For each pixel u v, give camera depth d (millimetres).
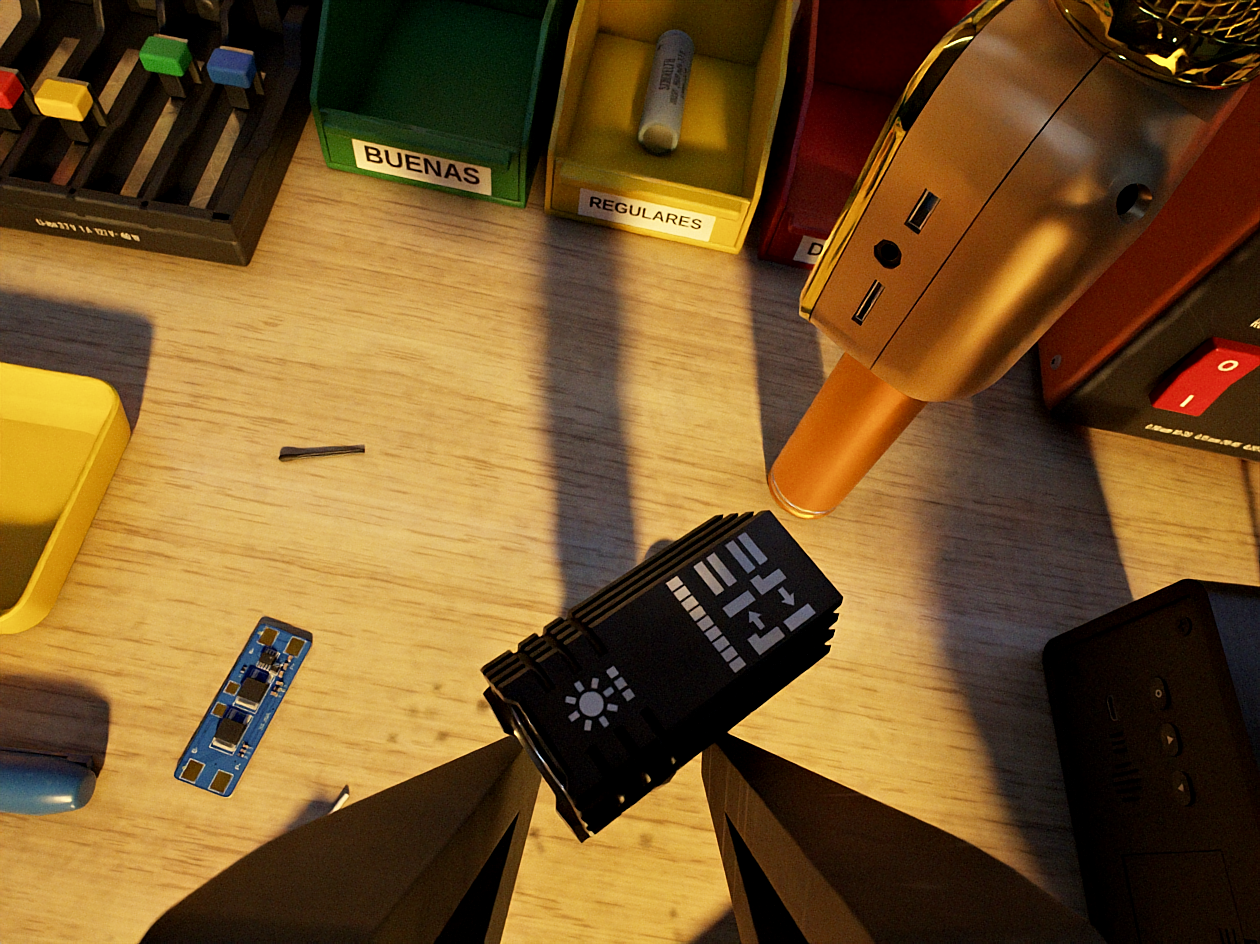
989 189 135
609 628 106
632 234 339
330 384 289
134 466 266
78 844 218
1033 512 304
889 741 259
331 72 313
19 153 283
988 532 298
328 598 256
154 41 299
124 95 311
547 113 346
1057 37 131
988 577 290
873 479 302
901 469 305
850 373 225
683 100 354
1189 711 216
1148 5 120
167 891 216
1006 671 275
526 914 224
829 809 96
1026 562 295
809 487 270
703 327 323
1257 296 241
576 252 331
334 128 306
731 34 378
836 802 99
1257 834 192
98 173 288
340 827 89
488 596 263
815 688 263
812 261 337
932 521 297
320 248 315
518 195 331
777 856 94
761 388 313
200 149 304
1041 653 279
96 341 285
